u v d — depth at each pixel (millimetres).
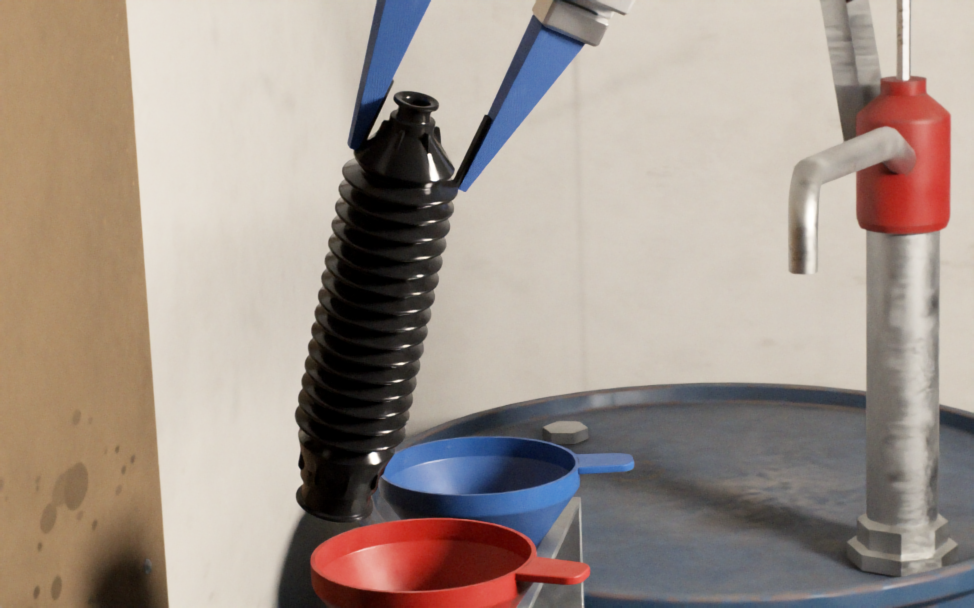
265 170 1875
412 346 983
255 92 1846
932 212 1688
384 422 999
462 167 979
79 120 1413
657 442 2088
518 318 2290
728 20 2190
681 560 1791
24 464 1331
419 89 2256
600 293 2270
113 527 1475
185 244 1678
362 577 1240
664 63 2209
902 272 1701
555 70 967
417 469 1387
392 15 941
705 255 2244
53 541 1375
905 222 1686
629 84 2219
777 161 2211
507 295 2287
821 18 2174
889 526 1747
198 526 1711
